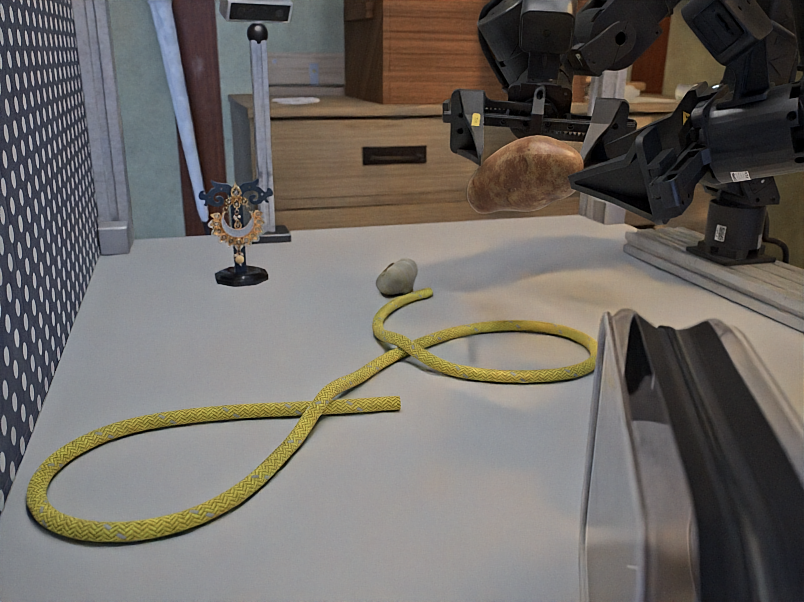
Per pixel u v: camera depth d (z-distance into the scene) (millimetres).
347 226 1391
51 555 385
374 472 464
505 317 740
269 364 623
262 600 355
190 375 600
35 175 592
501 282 853
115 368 612
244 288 822
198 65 1634
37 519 405
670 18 1937
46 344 580
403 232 1086
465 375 594
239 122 1472
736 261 818
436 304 776
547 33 631
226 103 1678
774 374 614
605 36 697
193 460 476
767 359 644
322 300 785
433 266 914
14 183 518
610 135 638
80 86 903
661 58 1966
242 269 854
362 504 431
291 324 715
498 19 681
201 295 797
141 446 492
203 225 1745
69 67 825
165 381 589
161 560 382
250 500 434
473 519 419
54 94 712
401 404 555
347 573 374
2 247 471
